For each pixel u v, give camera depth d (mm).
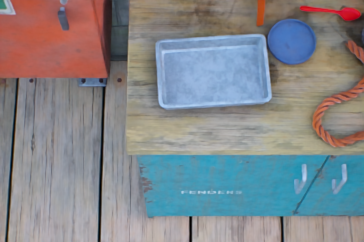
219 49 1951
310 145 1883
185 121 1896
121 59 2882
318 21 1982
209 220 2704
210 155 1956
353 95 1902
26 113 2812
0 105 2821
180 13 1984
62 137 2788
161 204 2442
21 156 2764
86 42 2003
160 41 1910
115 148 2777
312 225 2704
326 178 2161
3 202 2713
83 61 2115
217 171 2093
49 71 2178
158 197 2358
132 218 2702
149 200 2393
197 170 2083
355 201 2412
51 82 2851
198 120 1898
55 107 2822
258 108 1909
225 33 1969
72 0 1793
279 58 1938
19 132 2790
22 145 2776
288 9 1991
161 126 1892
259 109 1908
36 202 2715
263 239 2687
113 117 2812
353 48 1953
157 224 2697
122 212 2708
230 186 2239
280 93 1922
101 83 2842
